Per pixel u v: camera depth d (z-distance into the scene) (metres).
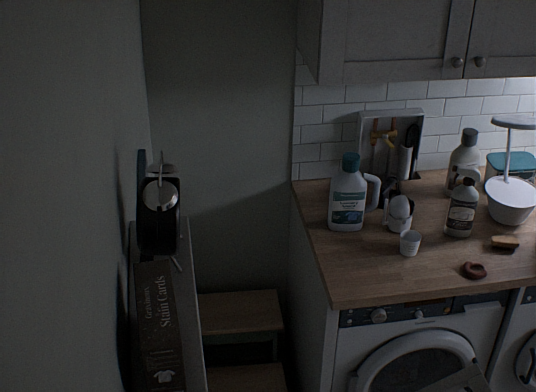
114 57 0.901
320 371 2.230
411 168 2.516
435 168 2.582
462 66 1.975
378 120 2.408
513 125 2.141
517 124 2.137
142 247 0.804
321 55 1.880
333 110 2.361
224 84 2.243
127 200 0.958
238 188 2.491
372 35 1.879
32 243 0.307
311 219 2.306
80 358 0.413
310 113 2.353
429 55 1.945
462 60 1.933
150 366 0.636
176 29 2.105
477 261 2.133
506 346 2.368
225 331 2.507
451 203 2.178
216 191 2.482
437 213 2.347
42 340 0.308
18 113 0.297
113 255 0.688
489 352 2.369
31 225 0.308
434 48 1.934
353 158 2.115
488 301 2.198
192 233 2.572
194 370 0.716
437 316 2.204
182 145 2.348
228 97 2.273
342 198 2.171
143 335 0.637
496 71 2.004
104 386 0.513
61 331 0.359
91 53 0.618
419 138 2.438
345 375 2.296
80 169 0.493
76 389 0.385
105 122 0.714
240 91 2.268
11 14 0.292
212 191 2.479
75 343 0.400
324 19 1.820
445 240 2.221
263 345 2.826
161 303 0.674
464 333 2.280
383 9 1.840
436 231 2.261
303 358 2.543
